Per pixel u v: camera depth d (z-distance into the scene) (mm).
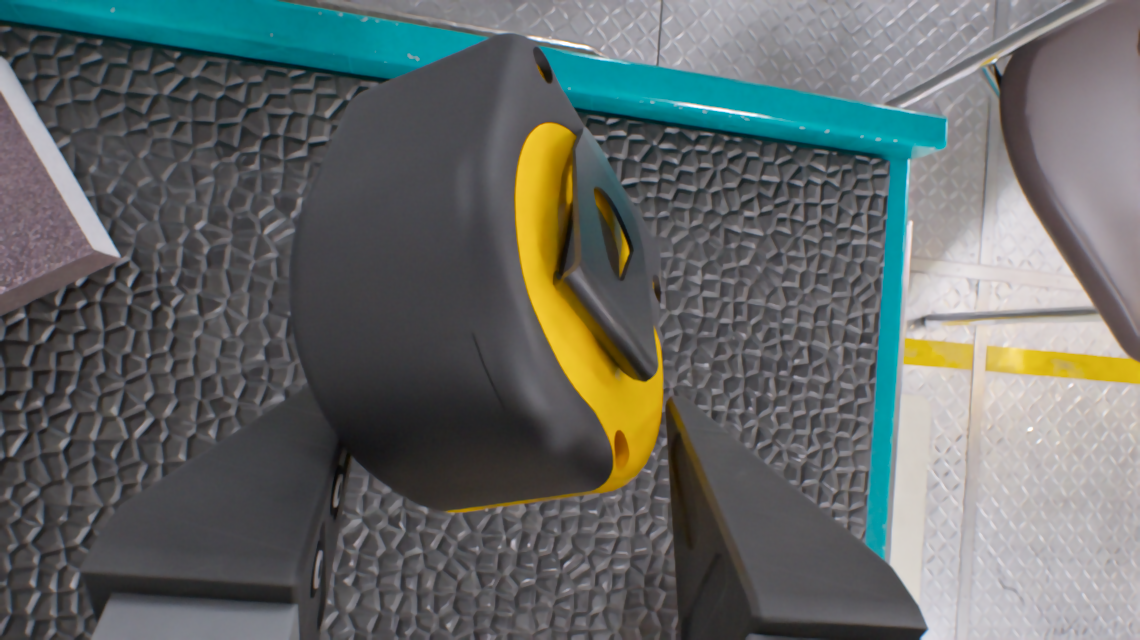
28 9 230
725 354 295
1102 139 988
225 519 106
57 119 241
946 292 1471
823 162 305
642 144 287
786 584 113
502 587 274
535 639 277
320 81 260
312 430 129
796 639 110
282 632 98
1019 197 1510
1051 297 1528
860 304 308
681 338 290
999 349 1497
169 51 249
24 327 239
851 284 307
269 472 117
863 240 309
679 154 290
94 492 244
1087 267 1003
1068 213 986
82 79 243
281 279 257
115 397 245
